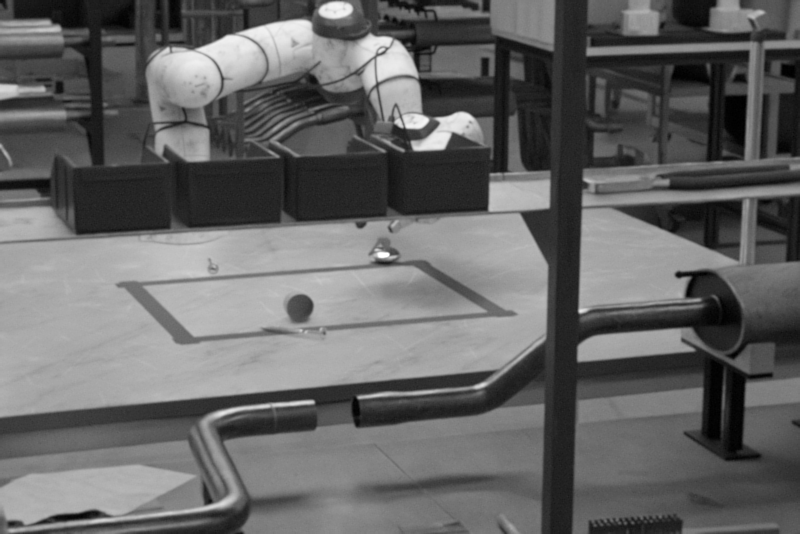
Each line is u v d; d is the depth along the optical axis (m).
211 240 4.250
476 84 8.445
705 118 10.237
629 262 4.097
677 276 3.129
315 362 3.360
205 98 4.115
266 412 2.946
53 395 3.164
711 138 8.175
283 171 2.367
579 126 2.377
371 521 2.833
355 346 3.459
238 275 3.955
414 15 8.352
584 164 8.339
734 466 3.080
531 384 3.369
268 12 15.197
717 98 8.134
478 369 3.328
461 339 3.509
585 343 3.492
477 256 4.137
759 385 6.384
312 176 2.321
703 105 12.104
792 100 9.158
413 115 3.918
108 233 2.259
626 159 9.073
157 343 3.466
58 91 8.435
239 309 3.697
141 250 4.162
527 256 4.141
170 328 3.561
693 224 8.759
